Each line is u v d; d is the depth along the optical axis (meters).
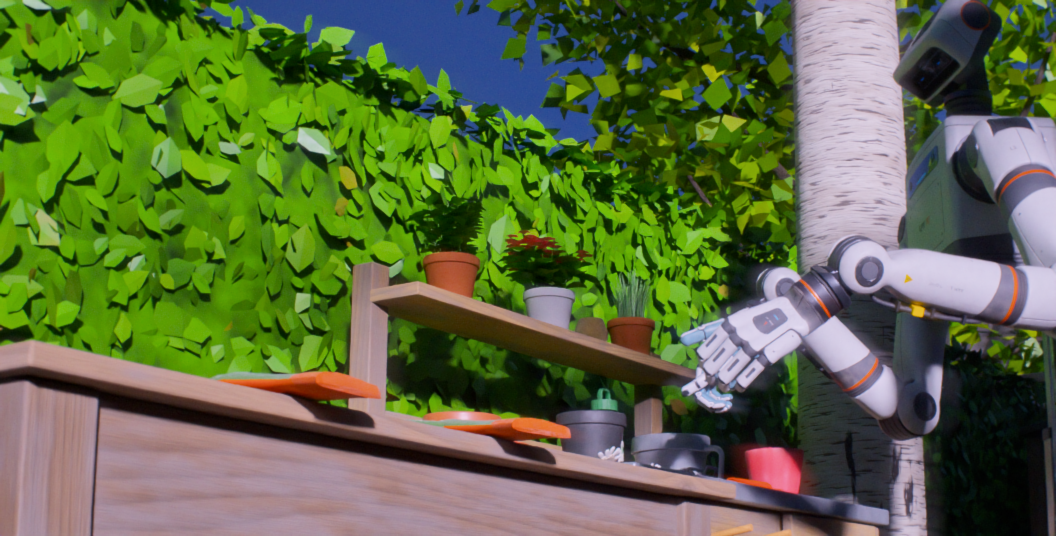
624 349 2.842
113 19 2.255
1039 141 2.001
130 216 2.205
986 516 5.491
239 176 2.448
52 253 2.092
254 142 2.490
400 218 2.795
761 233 3.963
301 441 1.273
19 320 1.992
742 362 1.701
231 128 2.447
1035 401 6.232
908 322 2.402
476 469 1.477
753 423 3.925
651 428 3.087
